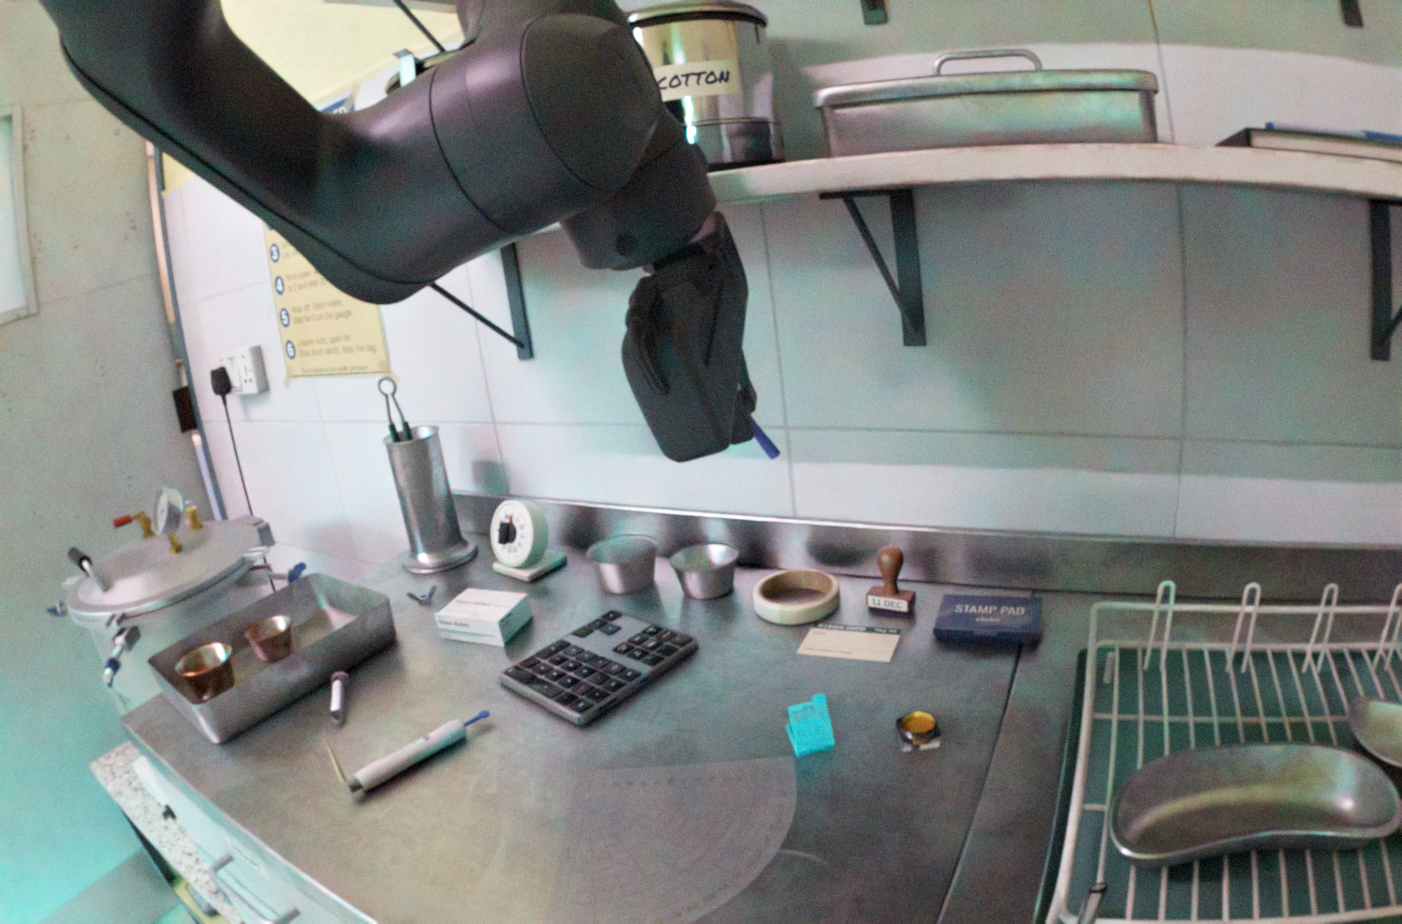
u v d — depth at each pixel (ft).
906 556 2.549
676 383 1.316
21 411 3.558
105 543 4.172
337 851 1.568
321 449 4.074
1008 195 2.069
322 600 2.883
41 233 3.566
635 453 3.017
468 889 1.457
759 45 1.881
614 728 2.012
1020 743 1.676
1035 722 1.737
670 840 1.574
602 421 3.045
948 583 2.507
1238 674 1.656
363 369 3.657
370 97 3.112
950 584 2.499
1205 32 1.581
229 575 3.075
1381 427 1.634
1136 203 1.882
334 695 2.190
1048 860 1.237
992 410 2.307
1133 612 2.096
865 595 2.527
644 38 1.791
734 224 2.523
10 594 3.442
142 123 0.732
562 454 3.197
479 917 1.374
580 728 2.027
